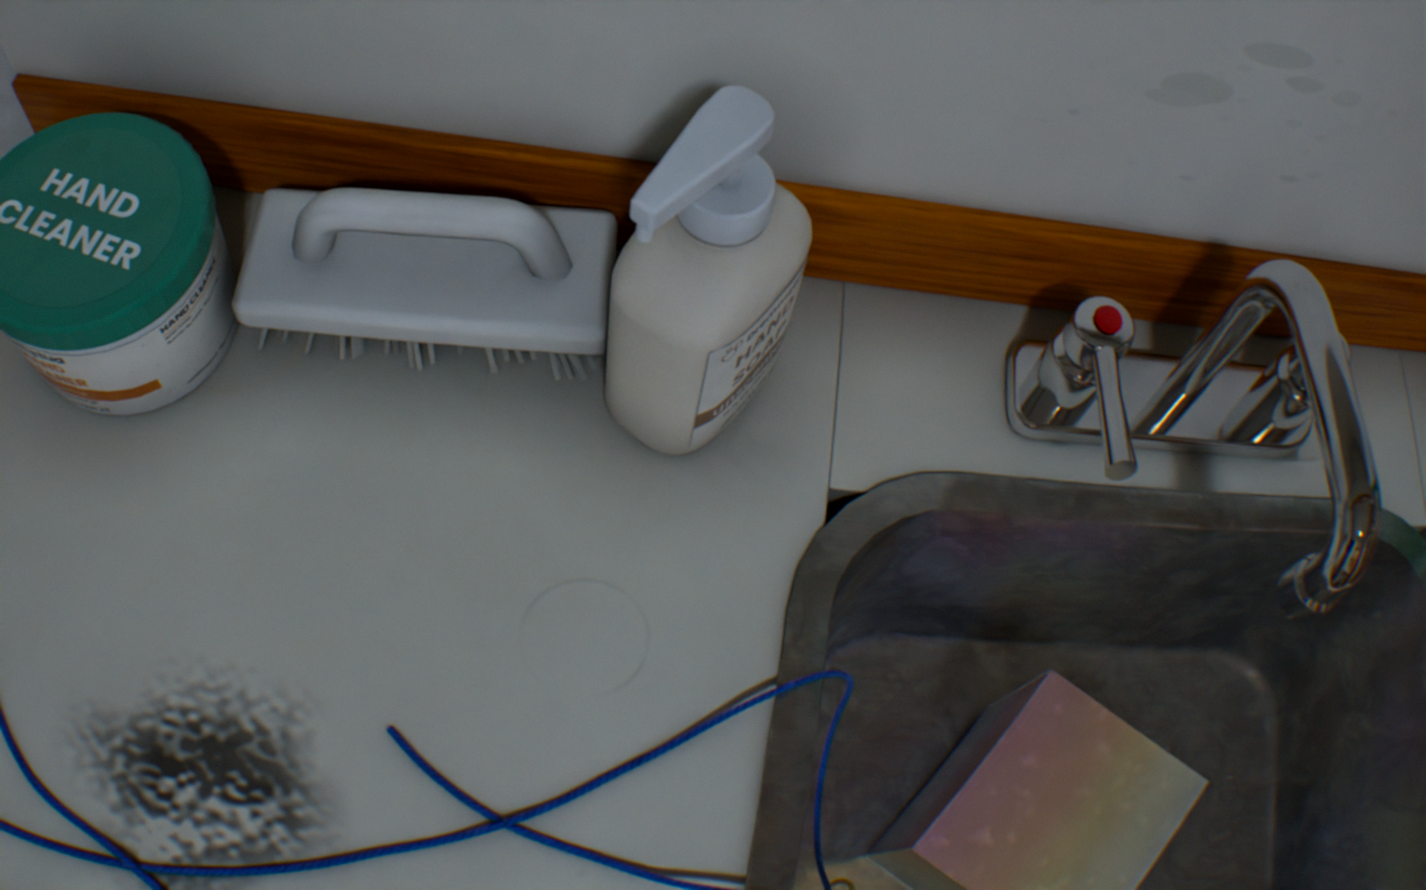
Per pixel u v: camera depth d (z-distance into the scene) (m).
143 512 0.460
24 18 0.510
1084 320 0.441
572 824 0.379
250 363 0.509
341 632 0.430
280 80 0.510
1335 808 0.410
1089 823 0.393
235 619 0.431
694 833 0.376
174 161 0.476
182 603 0.435
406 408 0.496
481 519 0.463
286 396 0.499
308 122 0.521
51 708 0.400
